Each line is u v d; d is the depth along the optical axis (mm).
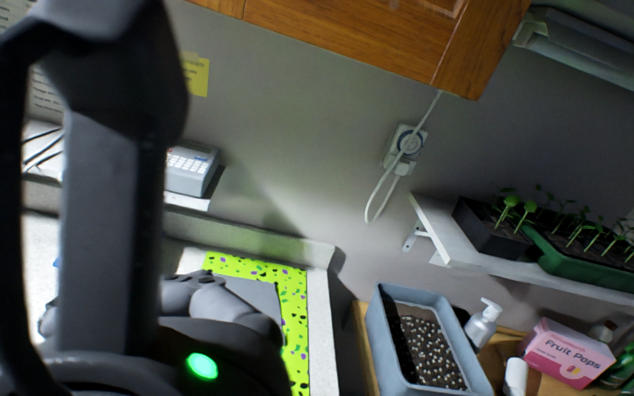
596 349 955
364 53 387
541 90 743
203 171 639
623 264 726
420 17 372
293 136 764
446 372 808
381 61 393
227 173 801
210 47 660
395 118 756
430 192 862
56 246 728
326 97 723
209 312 84
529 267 696
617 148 829
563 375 1007
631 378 1046
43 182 768
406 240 935
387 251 955
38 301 614
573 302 1116
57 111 705
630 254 802
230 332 63
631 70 529
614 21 471
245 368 57
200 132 746
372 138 778
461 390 777
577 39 516
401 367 779
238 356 58
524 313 1130
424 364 804
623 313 1161
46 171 584
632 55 548
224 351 57
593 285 718
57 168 589
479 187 863
